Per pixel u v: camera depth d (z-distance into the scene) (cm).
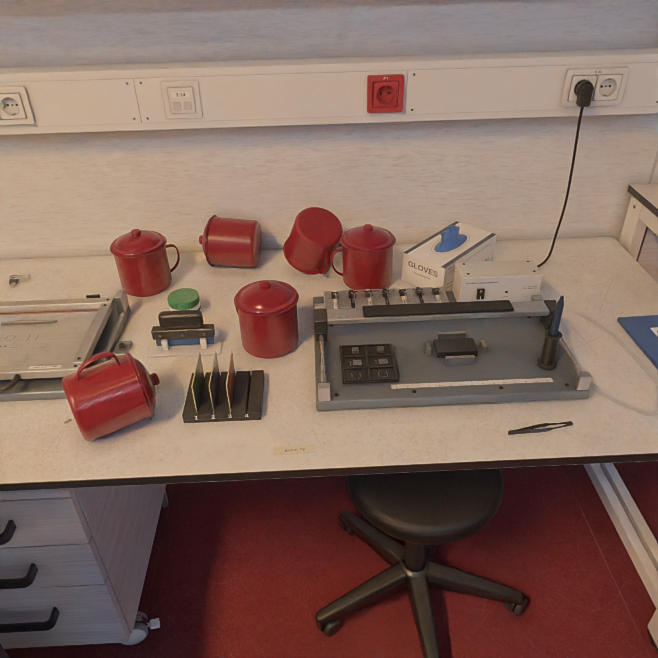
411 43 135.9
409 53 137.0
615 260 154.4
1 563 122.1
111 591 131.0
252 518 181.4
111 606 132.4
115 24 131.1
